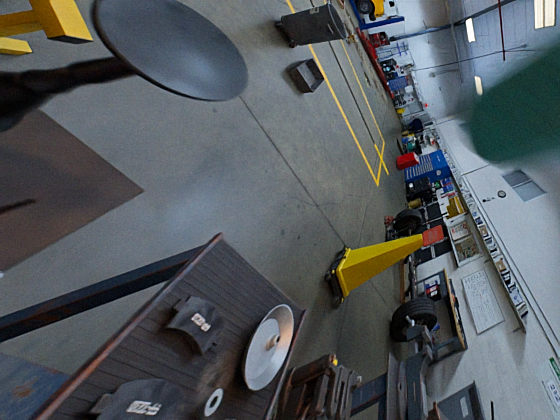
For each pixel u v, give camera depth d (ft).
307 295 5.034
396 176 21.417
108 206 0.745
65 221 0.652
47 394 1.461
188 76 0.473
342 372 1.995
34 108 0.476
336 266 6.130
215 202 3.650
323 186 7.237
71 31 1.962
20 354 1.768
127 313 2.371
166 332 1.139
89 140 2.488
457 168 27.677
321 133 8.297
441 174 27.107
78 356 2.013
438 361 11.707
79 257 2.183
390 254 6.401
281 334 1.732
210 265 1.432
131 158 2.791
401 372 3.045
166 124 3.297
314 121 8.039
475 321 13.028
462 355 11.798
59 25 1.910
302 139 6.867
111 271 2.353
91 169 0.733
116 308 2.309
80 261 2.181
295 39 7.723
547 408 9.550
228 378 1.339
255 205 4.404
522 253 16.208
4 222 0.562
